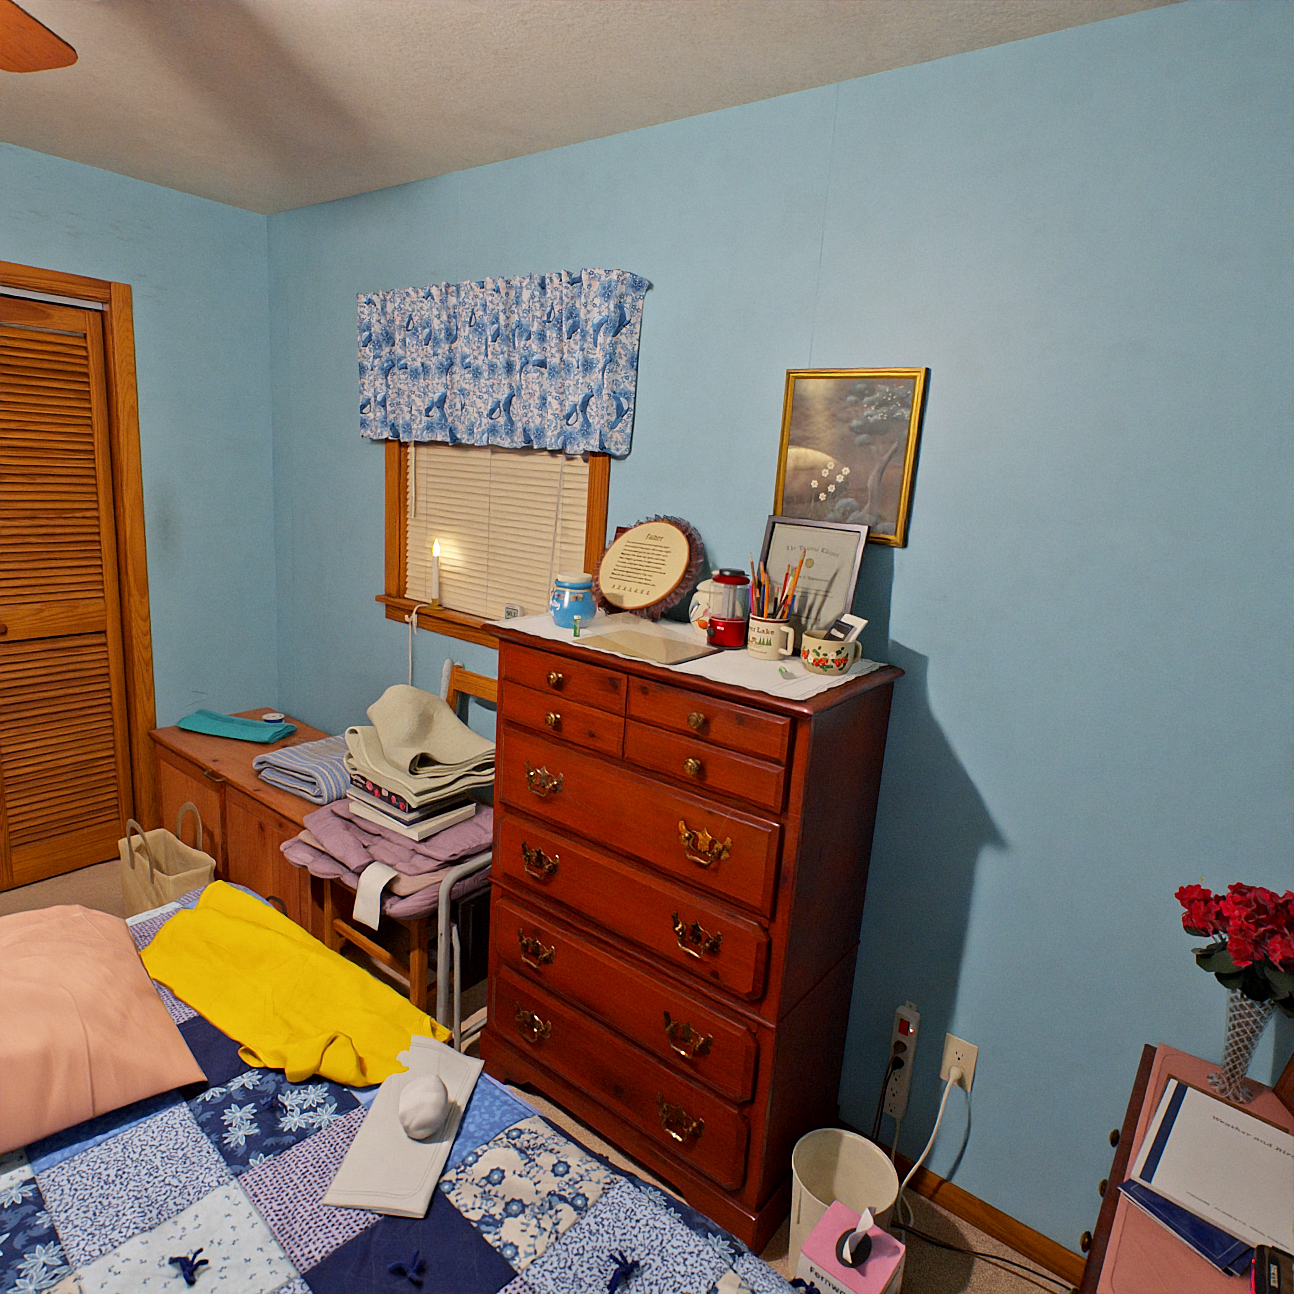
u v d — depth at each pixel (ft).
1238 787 4.768
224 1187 3.675
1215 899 4.493
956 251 5.351
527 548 8.203
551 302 7.103
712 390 6.602
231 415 10.310
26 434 8.838
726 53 5.395
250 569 10.854
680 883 5.626
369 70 6.003
